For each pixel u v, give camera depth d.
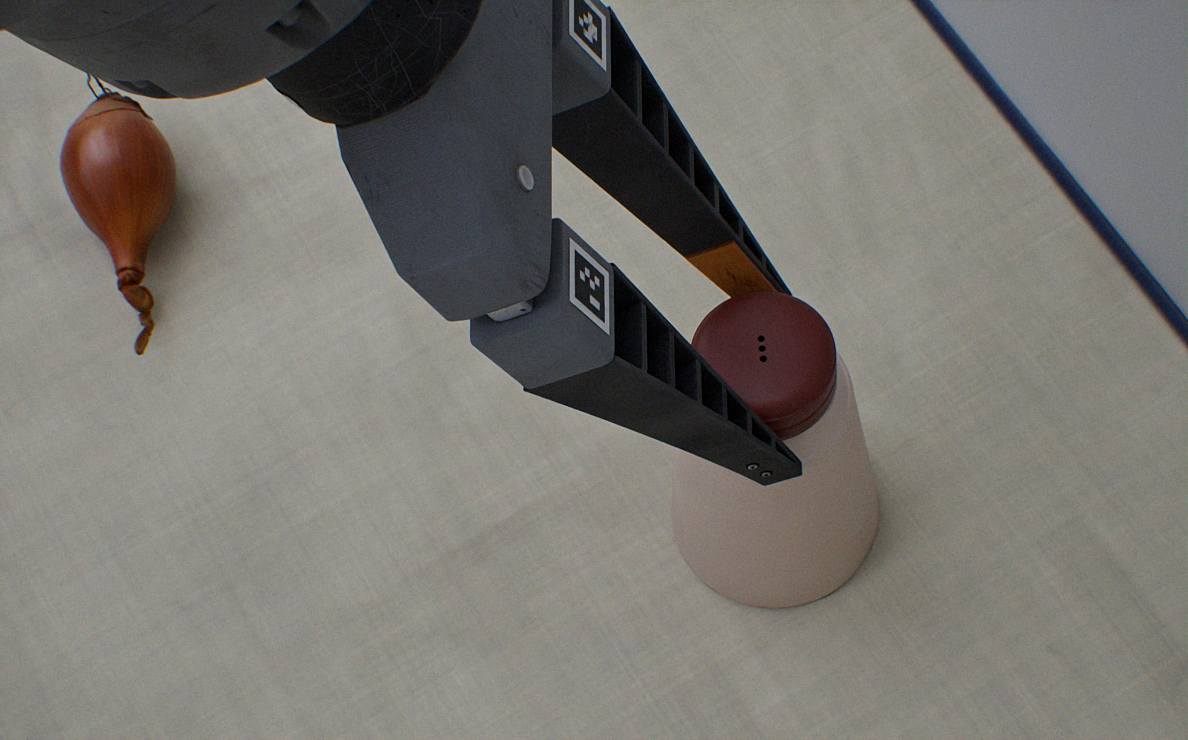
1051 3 0.718
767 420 0.631
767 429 0.626
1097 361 0.746
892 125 0.789
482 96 0.523
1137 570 0.716
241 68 0.462
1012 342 0.751
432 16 0.499
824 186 0.781
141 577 0.744
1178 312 0.750
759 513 0.670
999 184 0.776
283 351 0.774
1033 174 0.776
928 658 0.710
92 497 0.758
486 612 0.729
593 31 0.587
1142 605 0.711
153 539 0.750
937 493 0.732
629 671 0.717
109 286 0.790
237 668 0.729
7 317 0.788
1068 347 0.749
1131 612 0.710
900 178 0.780
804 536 0.684
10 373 0.779
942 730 0.700
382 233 0.522
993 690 0.704
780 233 0.775
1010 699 0.702
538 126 0.542
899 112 0.790
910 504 0.731
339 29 0.467
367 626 0.731
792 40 0.806
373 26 0.492
